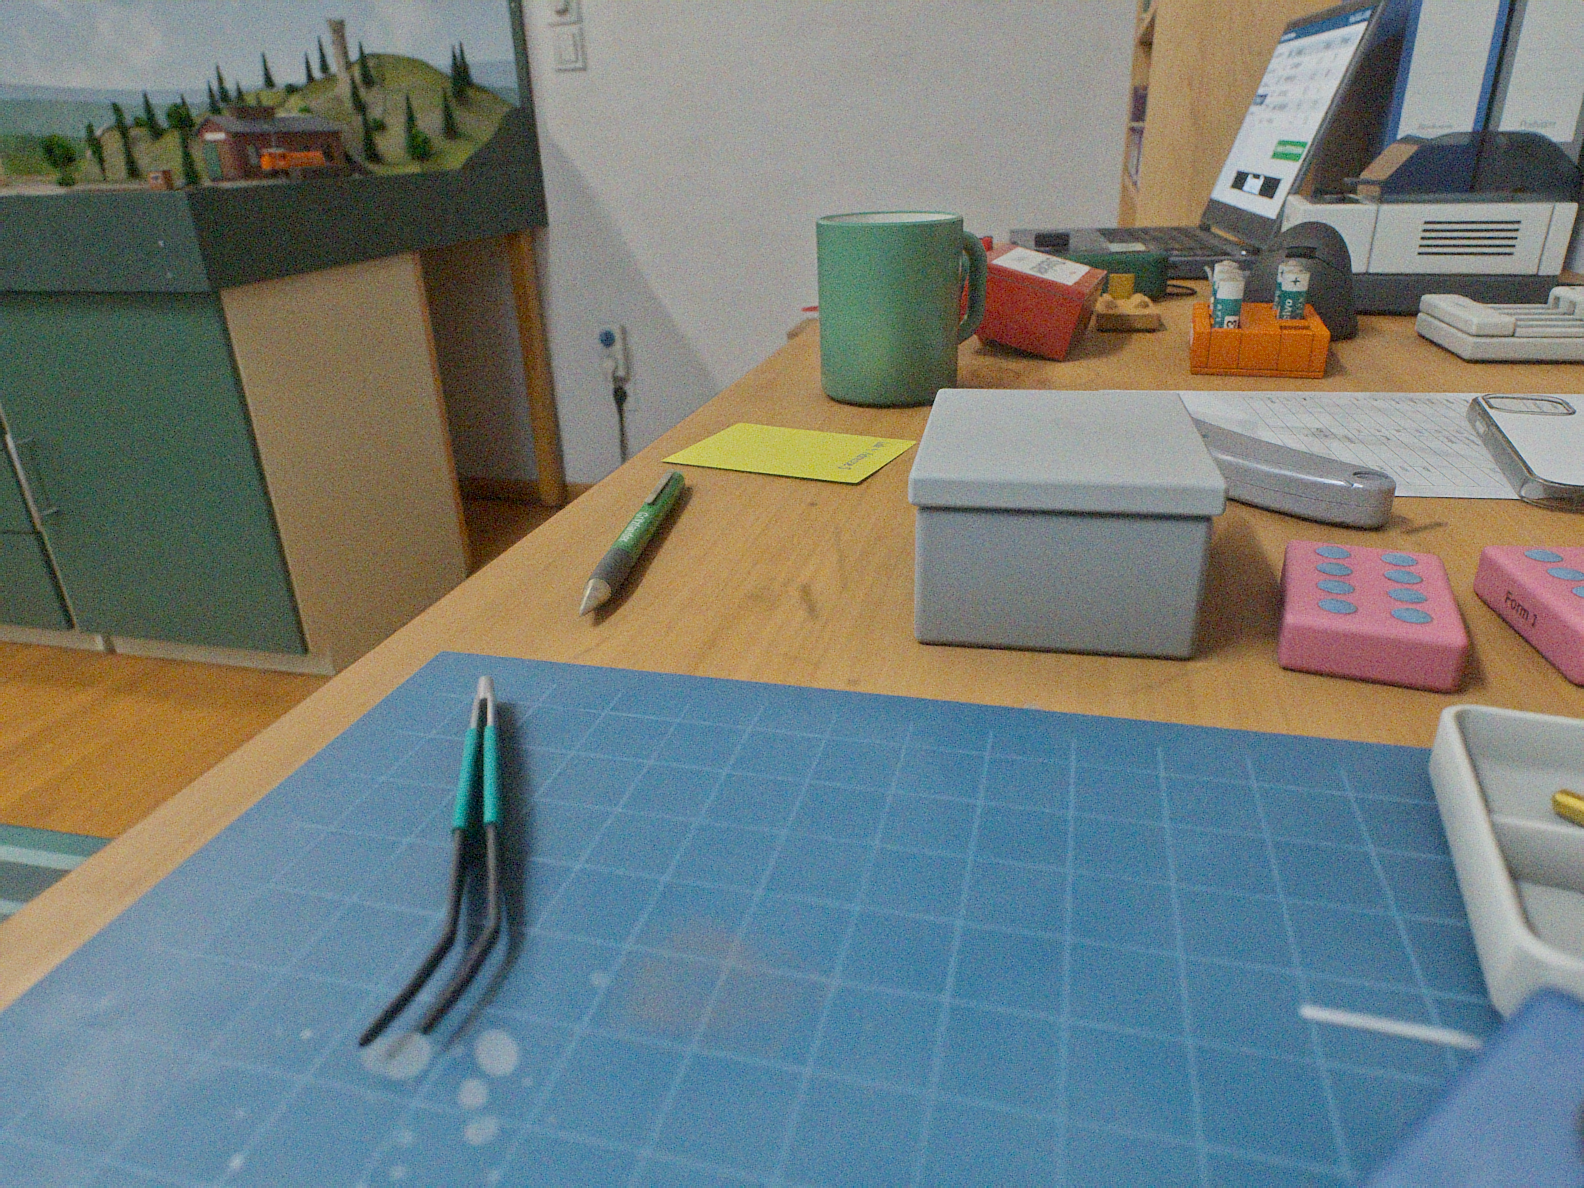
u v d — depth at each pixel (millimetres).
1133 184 1673
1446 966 186
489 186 2263
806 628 324
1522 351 616
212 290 1562
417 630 332
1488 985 177
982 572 297
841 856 219
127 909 211
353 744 266
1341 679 285
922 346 558
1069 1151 155
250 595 1832
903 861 217
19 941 206
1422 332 693
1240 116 1299
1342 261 681
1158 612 291
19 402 1786
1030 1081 167
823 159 2311
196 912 210
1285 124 1023
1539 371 603
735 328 2519
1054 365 659
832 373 579
